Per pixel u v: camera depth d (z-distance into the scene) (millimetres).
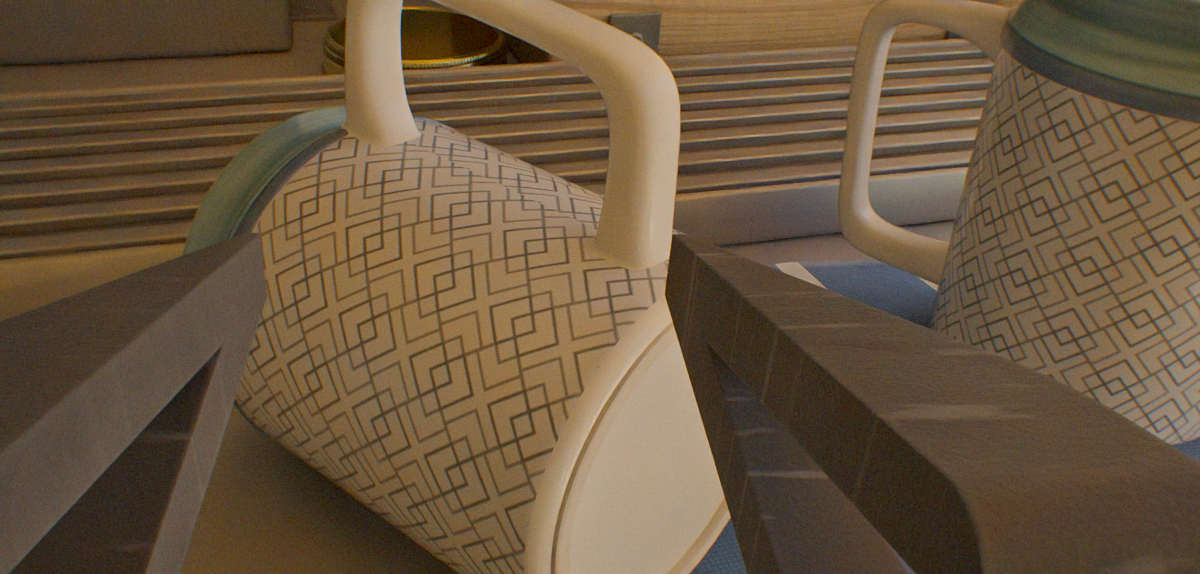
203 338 120
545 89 458
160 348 107
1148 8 250
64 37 505
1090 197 268
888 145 427
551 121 474
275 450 283
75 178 403
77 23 504
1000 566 74
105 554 108
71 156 418
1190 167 255
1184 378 283
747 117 446
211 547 253
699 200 378
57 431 86
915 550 83
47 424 84
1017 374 97
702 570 254
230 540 255
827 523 117
